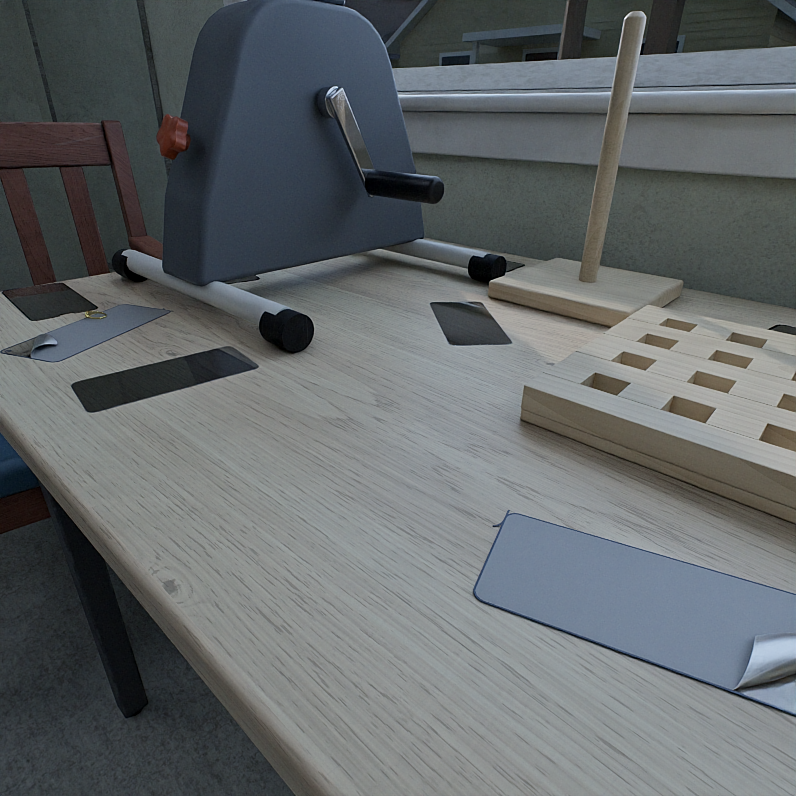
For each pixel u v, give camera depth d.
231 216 0.585
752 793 0.189
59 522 0.741
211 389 0.452
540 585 0.268
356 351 0.529
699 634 0.244
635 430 0.356
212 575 0.272
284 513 0.314
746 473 0.320
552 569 0.278
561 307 0.629
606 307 0.595
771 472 0.311
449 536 0.299
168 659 1.057
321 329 0.582
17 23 2.129
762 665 0.224
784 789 0.190
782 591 0.267
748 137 0.680
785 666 0.224
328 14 0.592
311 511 0.316
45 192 2.372
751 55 0.745
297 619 0.249
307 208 0.653
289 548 0.289
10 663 1.047
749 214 0.719
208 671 0.234
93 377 0.469
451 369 0.495
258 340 0.551
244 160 0.575
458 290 0.719
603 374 0.420
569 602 0.259
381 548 0.290
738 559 0.287
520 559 0.283
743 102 0.658
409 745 0.200
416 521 0.310
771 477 0.312
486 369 0.497
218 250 0.586
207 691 1.001
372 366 0.499
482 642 0.240
